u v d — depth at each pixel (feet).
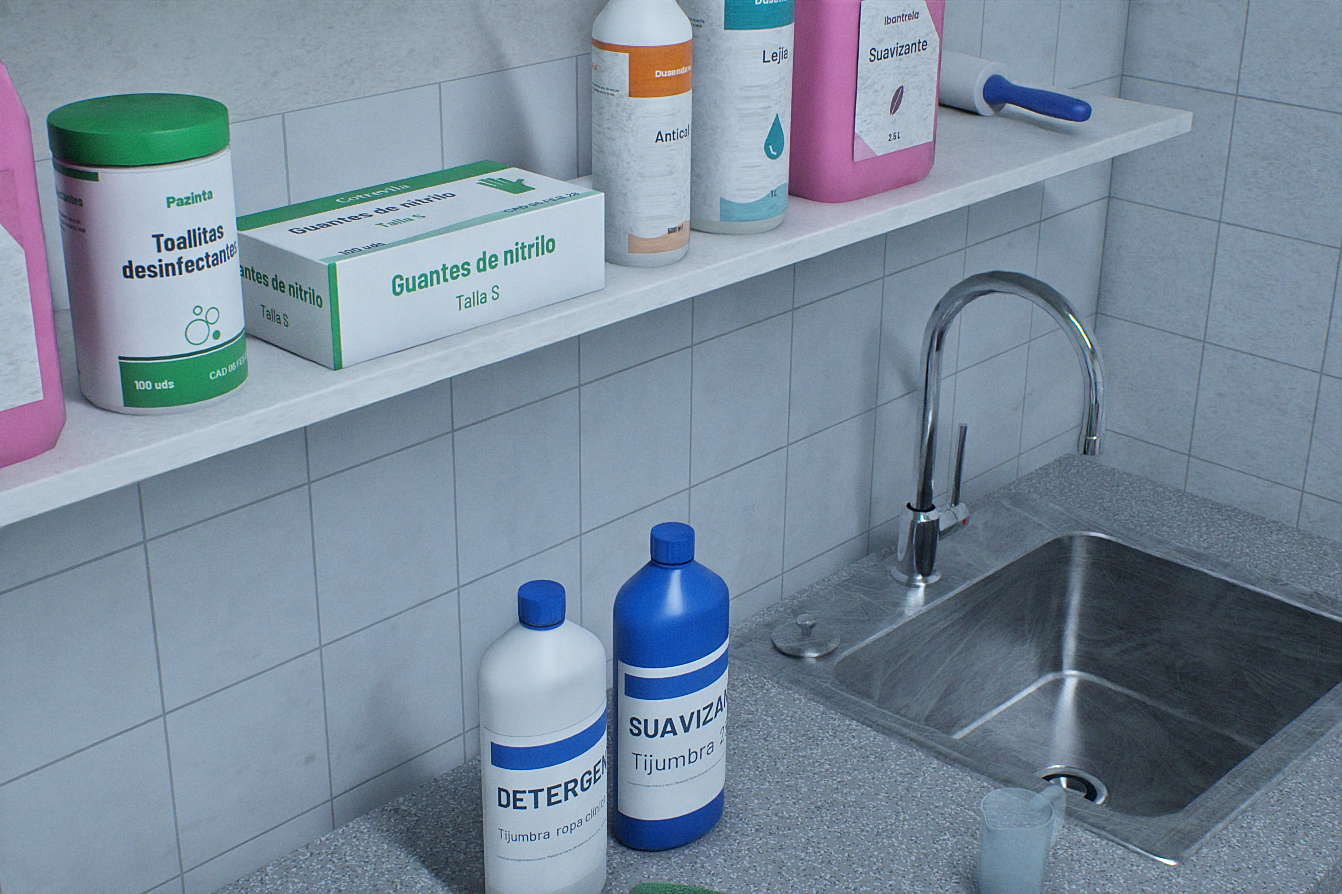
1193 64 7.153
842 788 5.351
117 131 3.425
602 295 4.334
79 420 3.616
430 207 4.164
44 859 4.662
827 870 4.994
